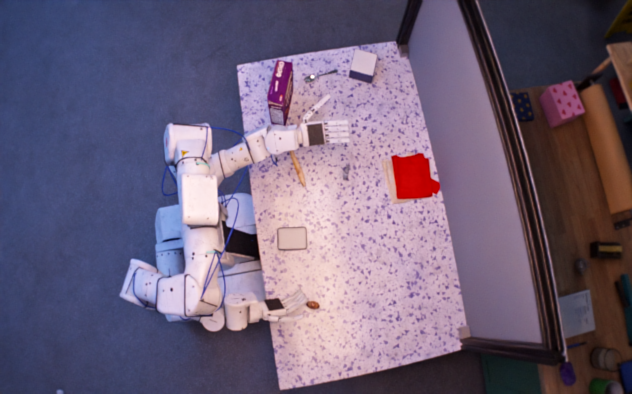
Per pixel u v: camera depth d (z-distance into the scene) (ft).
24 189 8.211
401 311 5.257
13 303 7.649
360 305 5.277
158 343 7.541
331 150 5.730
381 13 9.117
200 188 3.712
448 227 5.496
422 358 5.118
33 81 8.811
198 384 7.379
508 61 8.885
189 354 7.505
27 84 8.797
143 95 8.673
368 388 7.375
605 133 5.001
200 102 8.623
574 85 5.508
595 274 4.896
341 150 5.731
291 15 9.094
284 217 5.528
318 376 5.078
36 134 8.500
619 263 4.924
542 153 5.273
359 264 5.393
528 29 9.104
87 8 9.248
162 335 7.577
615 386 4.357
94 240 7.973
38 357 7.411
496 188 3.968
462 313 5.241
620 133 8.522
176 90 8.690
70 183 8.240
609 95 8.745
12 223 8.037
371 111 5.859
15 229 8.008
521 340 3.714
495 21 9.129
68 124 8.544
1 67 8.923
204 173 4.140
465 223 4.897
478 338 4.717
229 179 8.254
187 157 4.103
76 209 8.114
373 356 5.132
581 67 8.901
